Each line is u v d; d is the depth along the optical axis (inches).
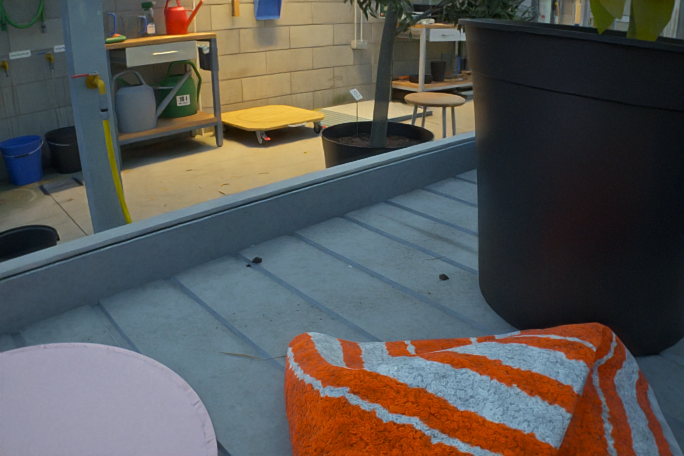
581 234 11.11
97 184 70.63
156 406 10.91
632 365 10.17
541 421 7.52
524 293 12.99
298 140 150.12
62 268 14.08
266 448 10.06
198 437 10.12
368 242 18.85
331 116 174.54
